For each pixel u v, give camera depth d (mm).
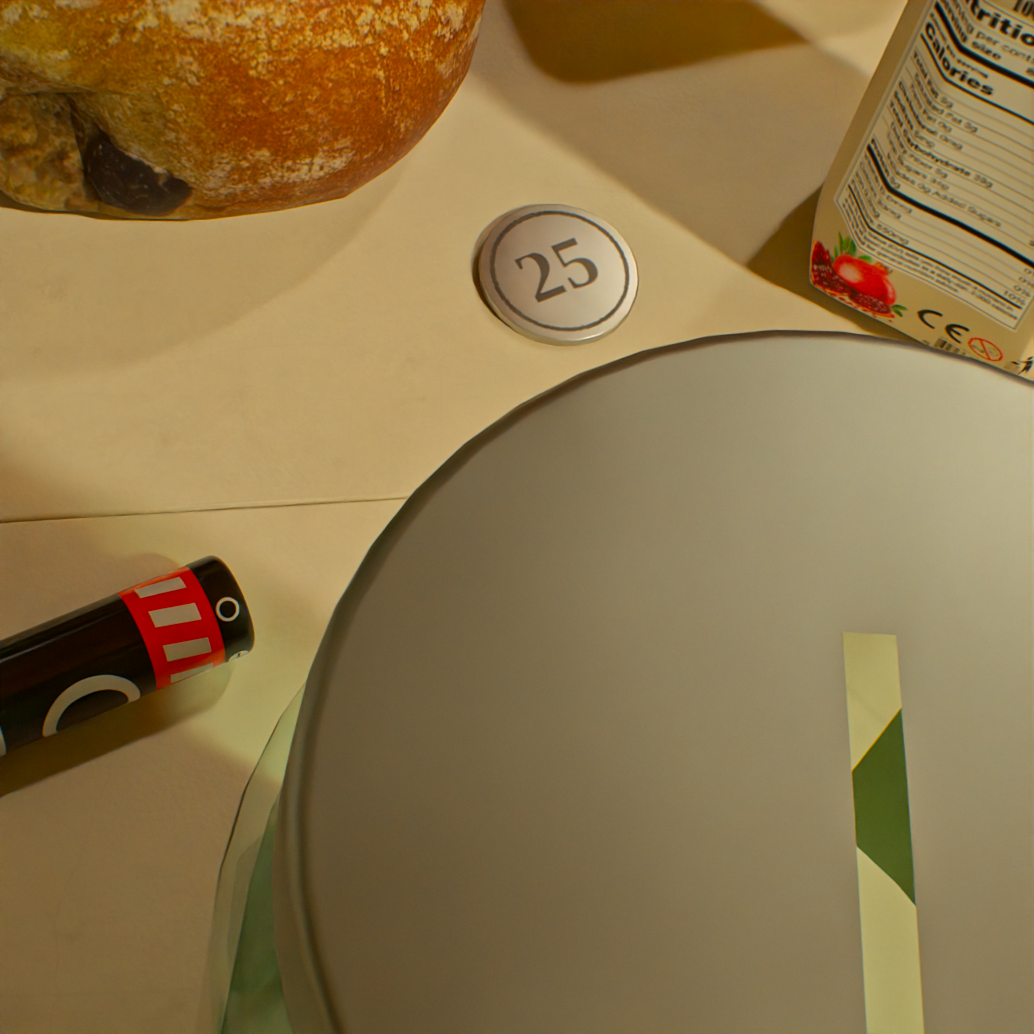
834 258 368
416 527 197
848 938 187
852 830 191
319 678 190
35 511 343
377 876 184
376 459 356
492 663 193
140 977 317
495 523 198
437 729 190
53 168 355
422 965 181
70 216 365
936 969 188
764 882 188
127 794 328
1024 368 367
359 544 349
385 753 188
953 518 206
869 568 202
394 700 190
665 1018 182
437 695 191
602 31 397
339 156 352
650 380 207
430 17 349
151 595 326
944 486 207
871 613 200
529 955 183
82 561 341
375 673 191
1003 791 195
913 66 331
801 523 203
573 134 387
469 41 362
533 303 370
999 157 331
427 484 199
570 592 197
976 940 189
